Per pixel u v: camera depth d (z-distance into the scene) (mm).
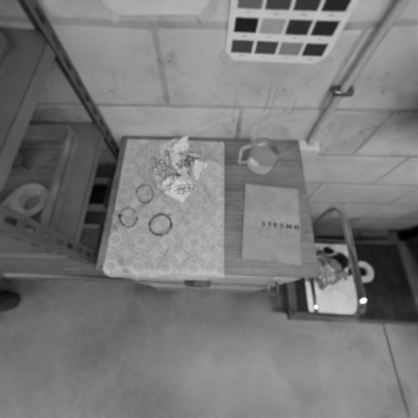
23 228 447
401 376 1388
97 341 1462
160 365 1411
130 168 788
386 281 1426
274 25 497
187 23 503
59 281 1601
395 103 677
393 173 1017
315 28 500
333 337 1461
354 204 1328
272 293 867
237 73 605
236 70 597
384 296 1394
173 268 659
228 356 1426
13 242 623
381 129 773
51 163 711
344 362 1412
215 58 570
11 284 1597
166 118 763
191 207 733
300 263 662
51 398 1358
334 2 459
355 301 1383
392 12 458
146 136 840
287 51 546
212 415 1320
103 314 1521
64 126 689
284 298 1550
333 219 1560
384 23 475
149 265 663
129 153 811
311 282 1126
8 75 466
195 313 1520
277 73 601
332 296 1395
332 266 1306
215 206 733
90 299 1556
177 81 633
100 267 665
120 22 506
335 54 552
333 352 1431
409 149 865
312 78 611
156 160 794
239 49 545
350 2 460
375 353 1430
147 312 1524
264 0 458
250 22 493
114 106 724
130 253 679
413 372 1396
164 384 1375
